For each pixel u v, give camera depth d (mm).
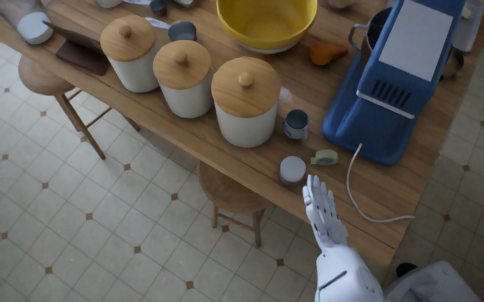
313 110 1050
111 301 1717
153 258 1791
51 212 1882
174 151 2006
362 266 642
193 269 1770
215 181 1286
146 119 1044
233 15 1133
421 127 1027
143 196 1911
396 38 706
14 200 1907
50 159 1995
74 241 1825
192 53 930
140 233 1838
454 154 1984
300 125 1021
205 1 1209
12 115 2102
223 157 998
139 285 1744
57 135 2050
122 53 935
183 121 1040
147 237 1830
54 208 1890
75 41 1103
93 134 2050
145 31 960
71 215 1875
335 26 1165
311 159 992
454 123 2056
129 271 1769
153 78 1036
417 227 1835
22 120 2089
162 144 2022
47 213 1880
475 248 1791
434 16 728
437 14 730
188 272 1765
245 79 841
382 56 690
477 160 1969
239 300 1715
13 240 1827
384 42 704
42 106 2122
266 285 1739
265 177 975
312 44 1139
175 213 1876
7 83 2187
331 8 1194
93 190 1925
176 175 1953
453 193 1900
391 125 818
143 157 1994
